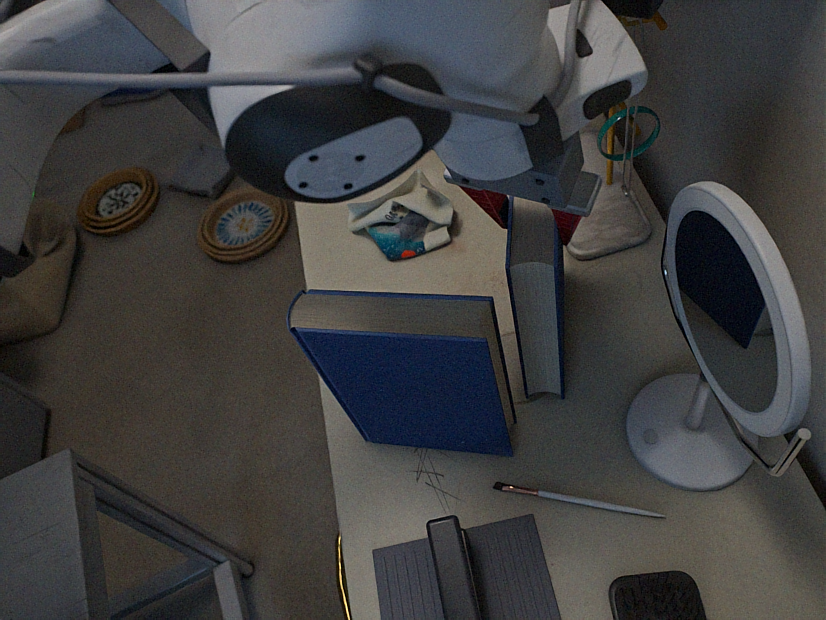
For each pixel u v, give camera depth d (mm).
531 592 613
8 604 837
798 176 526
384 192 924
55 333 1944
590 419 693
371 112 306
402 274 842
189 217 2092
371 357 551
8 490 927
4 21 356
